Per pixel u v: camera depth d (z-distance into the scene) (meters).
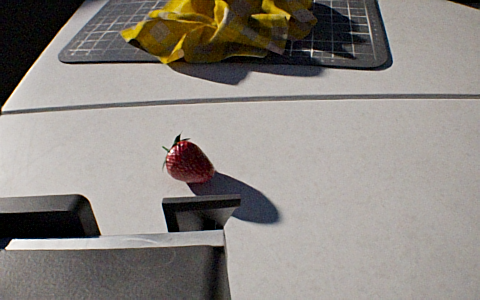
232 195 0.089
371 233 0.273
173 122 0.380
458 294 0.231
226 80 0.422
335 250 0.267
